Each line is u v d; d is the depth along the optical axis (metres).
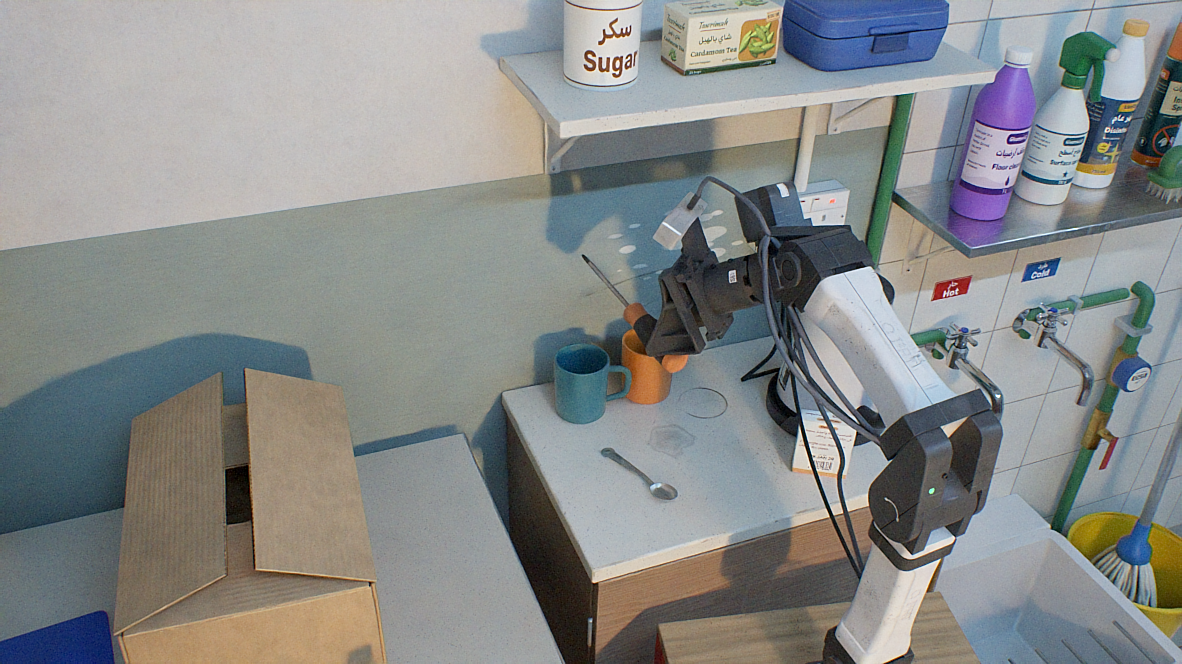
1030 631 2.239
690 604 1.367
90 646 1.176
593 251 1.464
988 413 0.918
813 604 1.480
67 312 1.224
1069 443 2.213
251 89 1.162
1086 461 2.187
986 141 1.463
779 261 1.024
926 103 1.539
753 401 1.538
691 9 1.191
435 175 1.307
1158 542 2.262
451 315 1.433
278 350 1.361
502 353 1.504
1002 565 2.117
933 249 1.719
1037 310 1.891
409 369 1.457
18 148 1.104
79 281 1.209
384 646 1.092
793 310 1.029
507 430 1.582
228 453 1.183
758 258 1.043
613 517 1.327
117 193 1.170
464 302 1.429
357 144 1.245
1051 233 1.506
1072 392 2.109
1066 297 1.926
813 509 1.352
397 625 1.221
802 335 1.014
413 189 1.306
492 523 1.366
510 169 1.342
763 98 1.158
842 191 1.523
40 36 1.053
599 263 1.479
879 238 1.626
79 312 1.230
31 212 1.146
